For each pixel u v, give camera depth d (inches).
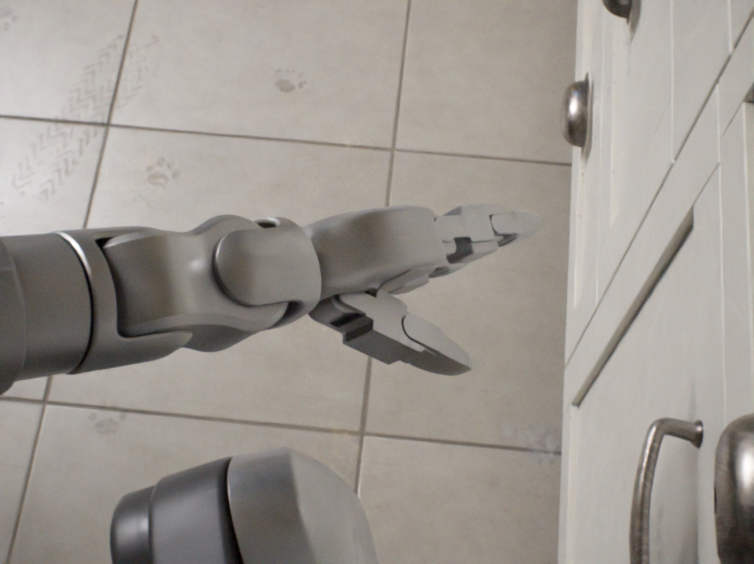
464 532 48.22
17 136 56.41
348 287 19.97
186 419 50.39
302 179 55.24
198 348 19.01
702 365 24.11
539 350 51.52
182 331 17.35
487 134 56.15
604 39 43.94
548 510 48.56
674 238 28.26
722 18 25.10
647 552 22.68
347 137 56.17
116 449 49.86
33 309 15.22
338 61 58.00
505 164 55.46
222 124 56.54
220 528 20.51
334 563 22.00
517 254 53.48
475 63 57.86
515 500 48.75
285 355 51.56
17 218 54.54
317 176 55.31
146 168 55.57
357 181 55.17
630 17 37.96
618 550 33.08
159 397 50.80
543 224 54.11
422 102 56.94
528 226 23.42
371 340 21.02
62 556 47.99
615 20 41.89
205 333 18.28
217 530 20.50
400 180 55.16
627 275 34.11
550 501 48.71
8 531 48.45
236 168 55.53
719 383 22.62
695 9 27.97
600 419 38.40
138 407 50.62
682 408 26.74
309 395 50.78
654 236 30.53
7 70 57.98
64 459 49.69
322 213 54.48
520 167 55.39
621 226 36.00
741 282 21.69
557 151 55.72
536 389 50.77
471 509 48.61
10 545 48.23
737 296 21.88
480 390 50.77
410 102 56.95
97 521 48.58
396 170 55.38
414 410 50.43
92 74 57.83
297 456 22.48
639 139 35.80
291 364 51.38
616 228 36.94
